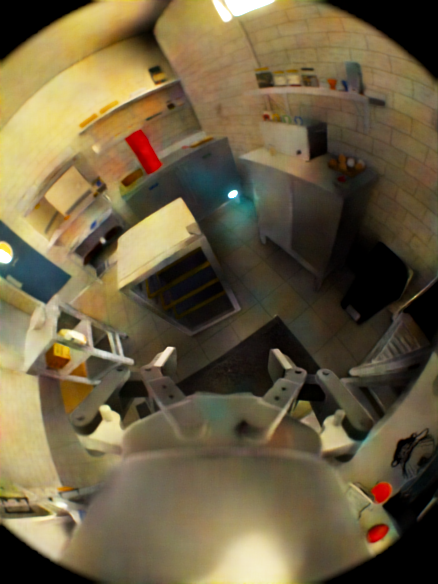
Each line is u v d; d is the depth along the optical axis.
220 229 1.968
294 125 0.565
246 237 1.781
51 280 2.017
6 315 1.514
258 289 1.468
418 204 0.380
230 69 0.614
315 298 1.255
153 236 0.864
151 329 1.650
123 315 1.872
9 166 0.708
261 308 1.383
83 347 1.024
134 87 0.916
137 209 1.482
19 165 0.800
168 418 0.060
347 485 0.149
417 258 0.536
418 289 0.599
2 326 1.362
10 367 1.480
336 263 1.085
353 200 0.598
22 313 1.876
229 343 1.341
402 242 0.606
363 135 0.429
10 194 0.921
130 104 1.067
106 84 0.737
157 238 0.842
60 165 1.153
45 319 0.869
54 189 1.949
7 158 0.626
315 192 0.704
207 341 1.409
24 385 1.645
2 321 1.394
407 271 0.571
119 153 1.458
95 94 0.773
